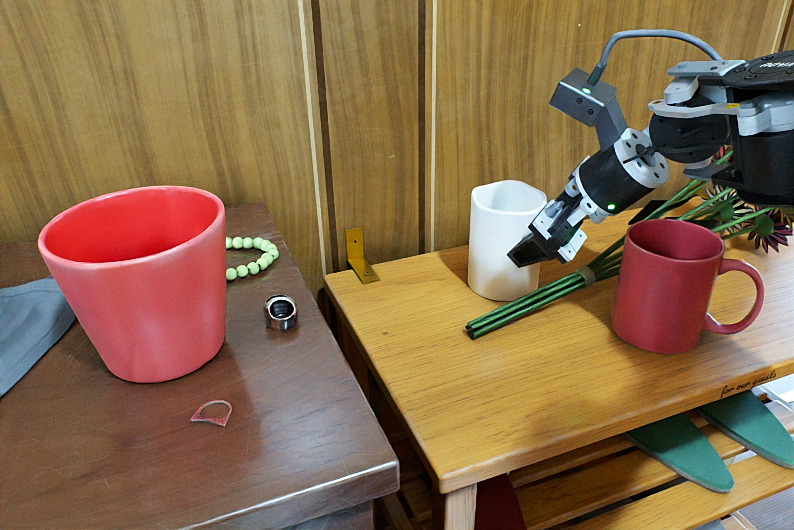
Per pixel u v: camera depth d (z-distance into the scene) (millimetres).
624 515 678
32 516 310
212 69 577
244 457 340
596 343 583
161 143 591
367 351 582
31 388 393
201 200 414
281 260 528
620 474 726
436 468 460
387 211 716
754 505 1349
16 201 568
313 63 608
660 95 784
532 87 711
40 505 316
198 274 365
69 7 515
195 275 364
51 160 563
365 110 650
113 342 369
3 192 561
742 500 692
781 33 810
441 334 600
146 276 342
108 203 414
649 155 541
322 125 641
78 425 364
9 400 384
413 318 624
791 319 609
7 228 576
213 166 619
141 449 347
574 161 782
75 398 384
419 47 640
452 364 561
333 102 634
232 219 599
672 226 586
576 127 759
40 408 377
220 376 399
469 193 747
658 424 777
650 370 548
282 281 498
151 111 575
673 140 494
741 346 574
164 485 325
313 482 325
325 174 667
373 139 669
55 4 510
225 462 338
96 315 355
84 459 342
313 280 723
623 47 731
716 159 738
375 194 700
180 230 431
